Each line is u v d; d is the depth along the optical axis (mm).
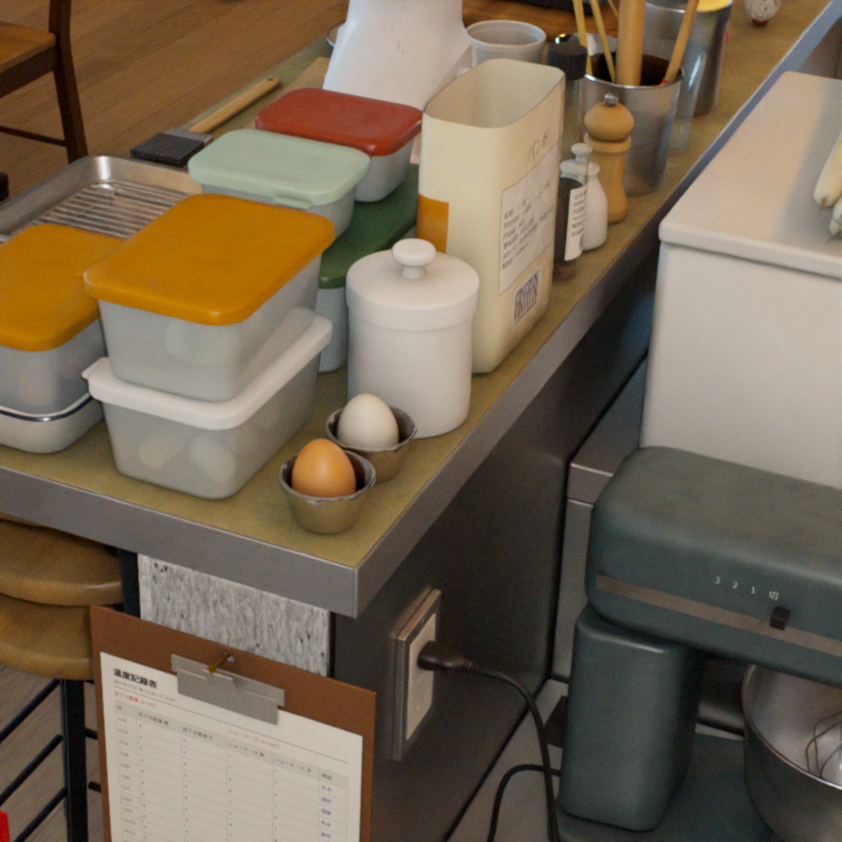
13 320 1279
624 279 1664
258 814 1332
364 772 1269
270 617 1249
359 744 1258
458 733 1584
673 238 1563
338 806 1294
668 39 1892
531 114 1360
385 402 1329
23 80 3675
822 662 1413
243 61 4962
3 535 1605
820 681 1429
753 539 1409
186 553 1254
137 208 1592
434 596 1412
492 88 1465
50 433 1291
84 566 1569
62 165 4297
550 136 1421
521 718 1778
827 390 1568
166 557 1263
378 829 1438
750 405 1606
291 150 1422
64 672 1590
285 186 1358
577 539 1740
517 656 1708
